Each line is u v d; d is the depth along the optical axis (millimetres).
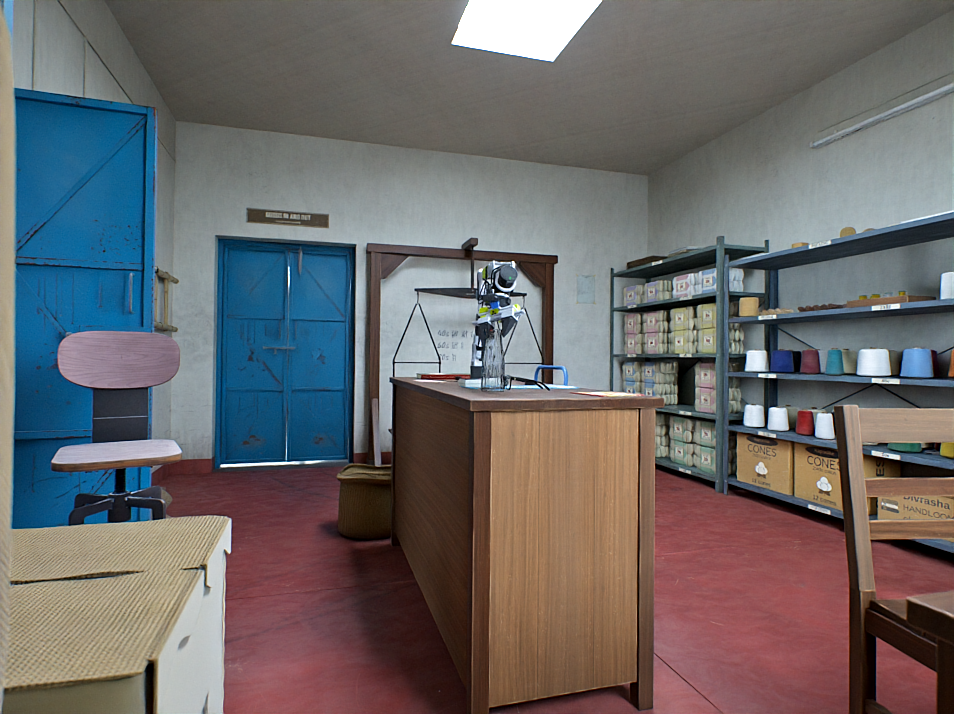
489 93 4131
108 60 3160
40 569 749
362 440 5072
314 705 1585
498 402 1446
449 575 1737
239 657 1833
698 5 3081
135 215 2207
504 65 3733
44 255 2106
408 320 5202
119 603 645
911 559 2803
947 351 3101
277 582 2442
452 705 1590
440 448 1884
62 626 592
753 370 3946
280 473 4701
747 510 3687
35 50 2325
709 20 3216
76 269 2139
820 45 3460
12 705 483
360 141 5077
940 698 565
